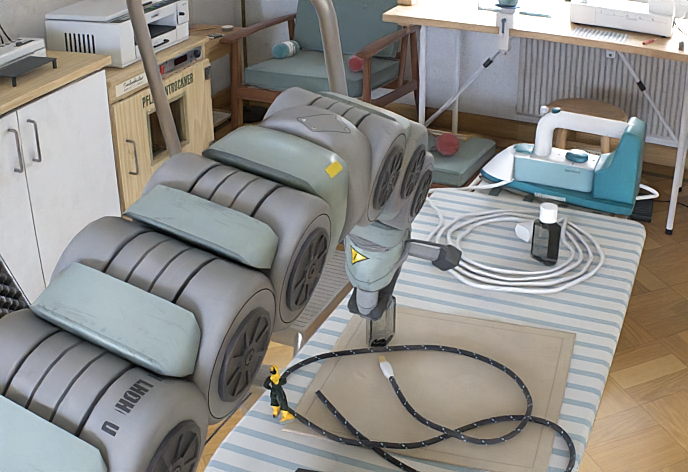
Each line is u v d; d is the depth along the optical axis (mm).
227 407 447
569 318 1109
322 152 535
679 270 3012
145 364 388
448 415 941
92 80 2785
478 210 1397
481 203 1420
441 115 4281
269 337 473
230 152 516
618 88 3724
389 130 594
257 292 431
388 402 965
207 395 414
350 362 1034
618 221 1355
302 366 1028
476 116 4206
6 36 2959
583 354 1036
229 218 459
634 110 3731
